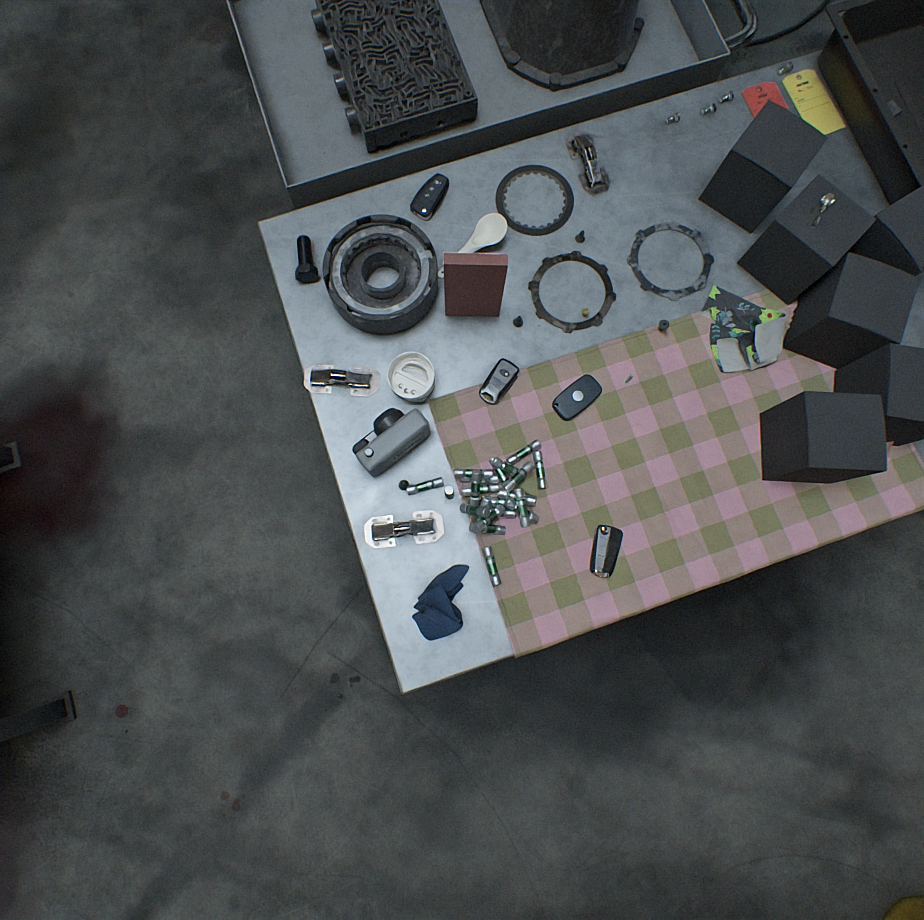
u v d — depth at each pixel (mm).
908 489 870
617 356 908
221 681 1682
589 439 885
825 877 1589
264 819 1617
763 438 874
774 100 988
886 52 1004
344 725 1661
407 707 1669
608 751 1647
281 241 944
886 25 988
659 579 848
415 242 893
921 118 978
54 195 1956
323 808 1622
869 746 1647
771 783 1631
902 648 1694
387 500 871
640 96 1035
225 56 2050
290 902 1581
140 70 2041
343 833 1611
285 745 1652
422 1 1043
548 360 907
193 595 1725
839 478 824
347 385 902
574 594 845
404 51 1034
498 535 860
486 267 769
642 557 854
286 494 1777
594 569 839
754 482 873
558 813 1619
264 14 1104
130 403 1828
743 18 1038
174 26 2073
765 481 873
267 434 1810
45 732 1658
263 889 1586
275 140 1039
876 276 800
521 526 836
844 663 1687
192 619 1713
